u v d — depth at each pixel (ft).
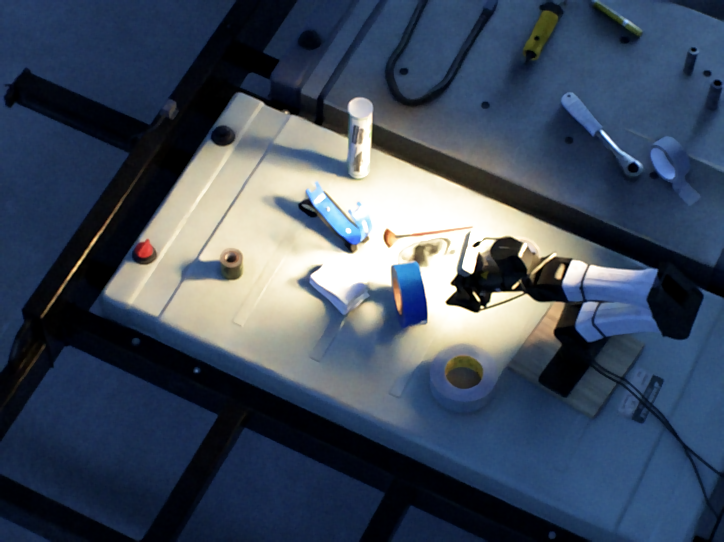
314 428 13.414
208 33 17.157
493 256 12.681
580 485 12.963
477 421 13.185
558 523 13.077
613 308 12.781
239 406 13.489
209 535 14.768
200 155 14.248
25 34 17.118
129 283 13.685
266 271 13.753
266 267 13.770
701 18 14.955
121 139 14.822
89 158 16.473
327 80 14.616
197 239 13.897
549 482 12.969
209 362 13.650
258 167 14.208
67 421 15.230
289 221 13.973
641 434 13.164
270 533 14.785
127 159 14.118
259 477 15.017
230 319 13.554
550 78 14.636
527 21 14.907
